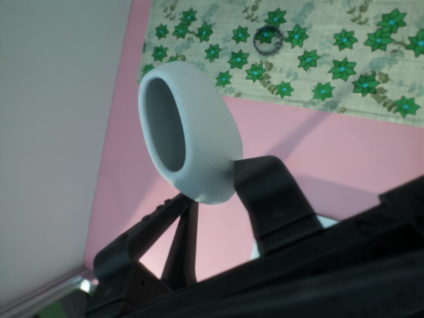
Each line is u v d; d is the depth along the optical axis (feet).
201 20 1.896
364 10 1.484
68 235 2.074
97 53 1.944
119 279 0.272
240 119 1.765
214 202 0.448
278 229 0.204
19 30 1.392
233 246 1.761
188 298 0.200
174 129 0.502
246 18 1.762
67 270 2.146
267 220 0.218
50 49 1.587
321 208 1.552
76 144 1.951
